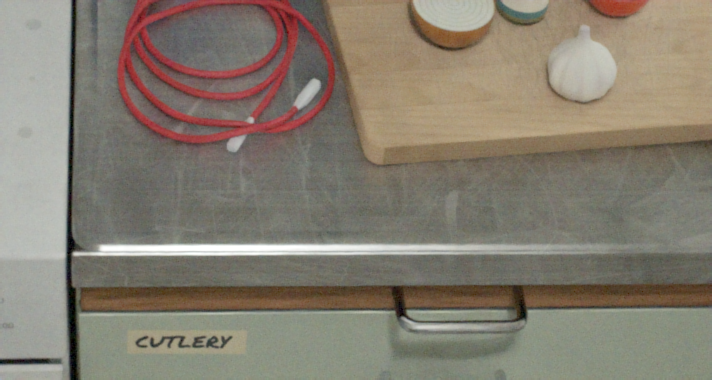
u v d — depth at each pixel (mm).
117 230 1323
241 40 1488
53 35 1466
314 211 1358
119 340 1399
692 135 1453
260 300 1383
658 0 1552
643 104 1454
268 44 1488
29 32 1466
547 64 1454
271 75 1448
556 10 1527
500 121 1421
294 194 1369
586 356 1470
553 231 1371
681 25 1531
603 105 1447
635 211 1396
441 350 1447
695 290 1430
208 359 1423
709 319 1459
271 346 1422
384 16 1497
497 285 1401
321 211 1359
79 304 1385
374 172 1395
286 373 1443
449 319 1425
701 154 1450
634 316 1447
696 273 1388
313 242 1333
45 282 1313
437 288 1396
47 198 1337
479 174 1406
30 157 1365
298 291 1381
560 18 1520
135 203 1344
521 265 1362
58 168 1360
